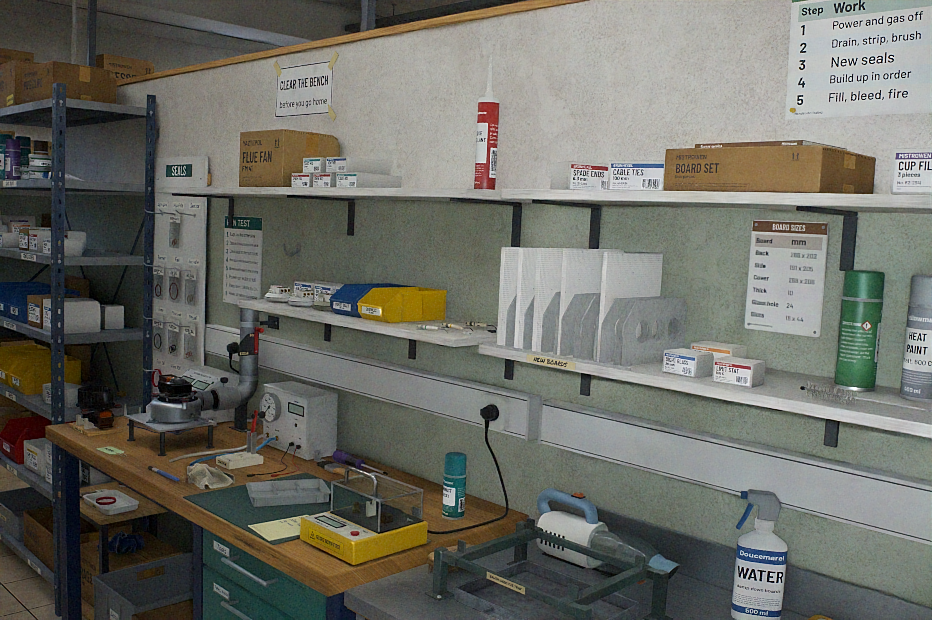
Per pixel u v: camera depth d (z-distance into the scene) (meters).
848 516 1.535
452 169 2.254
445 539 1.917
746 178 1.444
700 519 1.790
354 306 2.180
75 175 3.961
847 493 1.536
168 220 3.273
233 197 2.994
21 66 3.509
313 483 2.209
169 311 3.294
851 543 1.572
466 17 2.185
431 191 1.949
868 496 1.510
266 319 2.886
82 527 3.760
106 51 5.921
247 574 1.899
